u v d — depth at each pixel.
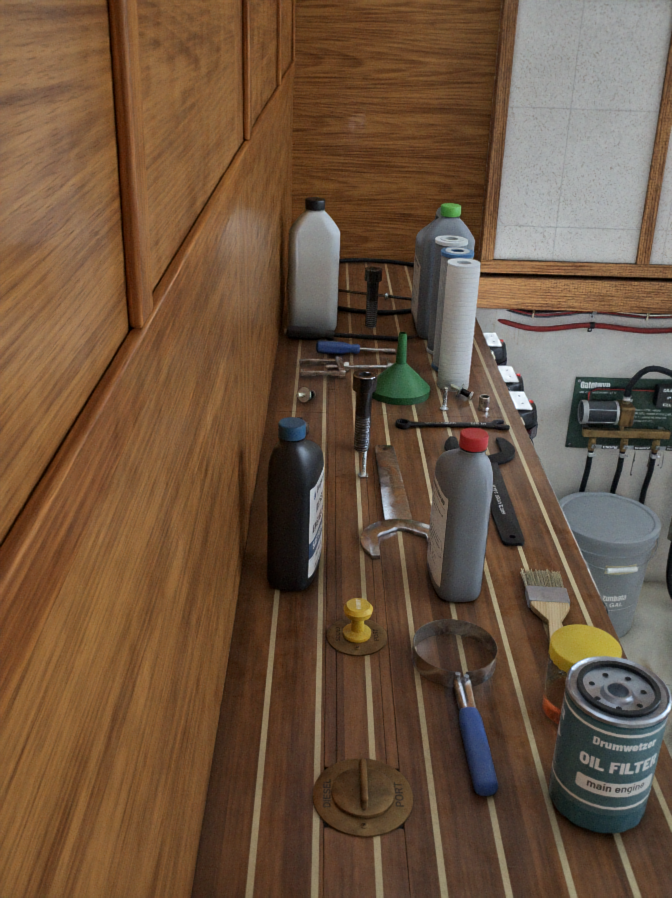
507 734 0.991
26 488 0.318
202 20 0.719
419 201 2.665
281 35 1.712
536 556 1.310
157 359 0.519
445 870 0.834
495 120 2.462
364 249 2.724
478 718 0.983
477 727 0.970
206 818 0.878
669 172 2.525
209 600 0.879
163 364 0.587
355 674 1.070
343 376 1.889
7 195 0.291
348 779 0.914
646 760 0.835
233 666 1.076
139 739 0.541
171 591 0.646
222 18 0.850
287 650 1.106
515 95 2.449
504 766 0.949
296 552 1.182
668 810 0.904
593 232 2.586
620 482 3.055
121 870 0.500
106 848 0.461
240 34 1.022
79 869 0.408
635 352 2.861
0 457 0.292
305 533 1.174
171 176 0.596
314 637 1.130
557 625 1.148
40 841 0.347
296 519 1.162
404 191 2.652
